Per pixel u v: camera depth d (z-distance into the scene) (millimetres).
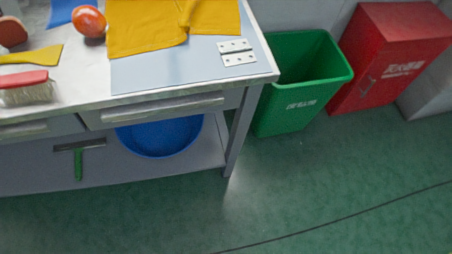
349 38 1177
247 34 670
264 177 1303
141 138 1179
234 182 1290
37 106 560
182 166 1121
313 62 1261
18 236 1117
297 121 1303
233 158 1086
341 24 1170
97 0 735
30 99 560
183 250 1127
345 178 1293
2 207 1182
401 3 1074
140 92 580
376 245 1114
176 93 600
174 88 587
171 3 725
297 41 1153
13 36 627
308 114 1252
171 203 1235
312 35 1136
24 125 584
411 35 961
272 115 1177
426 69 1260
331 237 1145
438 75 1194
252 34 670
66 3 726
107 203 1225
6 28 600
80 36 669
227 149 1065
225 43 648
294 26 1139
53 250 1097
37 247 1098
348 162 1338
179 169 1114
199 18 692
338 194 1251
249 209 1223
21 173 1080
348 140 1403
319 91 1059
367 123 1458
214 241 1149
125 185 1274
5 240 1102
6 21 589
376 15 1013
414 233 1134
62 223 1164
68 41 660
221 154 1150
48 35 674
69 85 589
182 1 730
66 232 1144
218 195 1257
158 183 1283
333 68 1113
